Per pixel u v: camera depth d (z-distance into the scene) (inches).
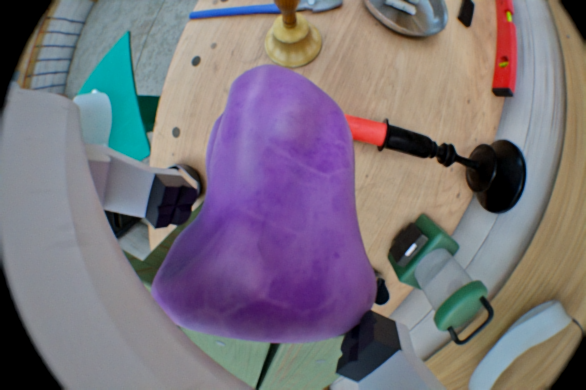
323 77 9.92
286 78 3.08
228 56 9.38
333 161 2.87
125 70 10.33
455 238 12.94
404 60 9.38
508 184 7.44
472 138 10.77
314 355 4.59
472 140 10.82
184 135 10.87
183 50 9.00
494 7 6.17
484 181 8.47
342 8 8.38
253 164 2.43
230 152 2.64
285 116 2.55
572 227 2.60
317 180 2.71
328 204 2.58
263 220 2.19
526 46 5.46
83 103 8.09
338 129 3.13
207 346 4.70
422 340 11.13
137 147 12.76
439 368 7.38
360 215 12.64
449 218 12.84
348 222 2.55
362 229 12.99
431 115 10.44
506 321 4.99
